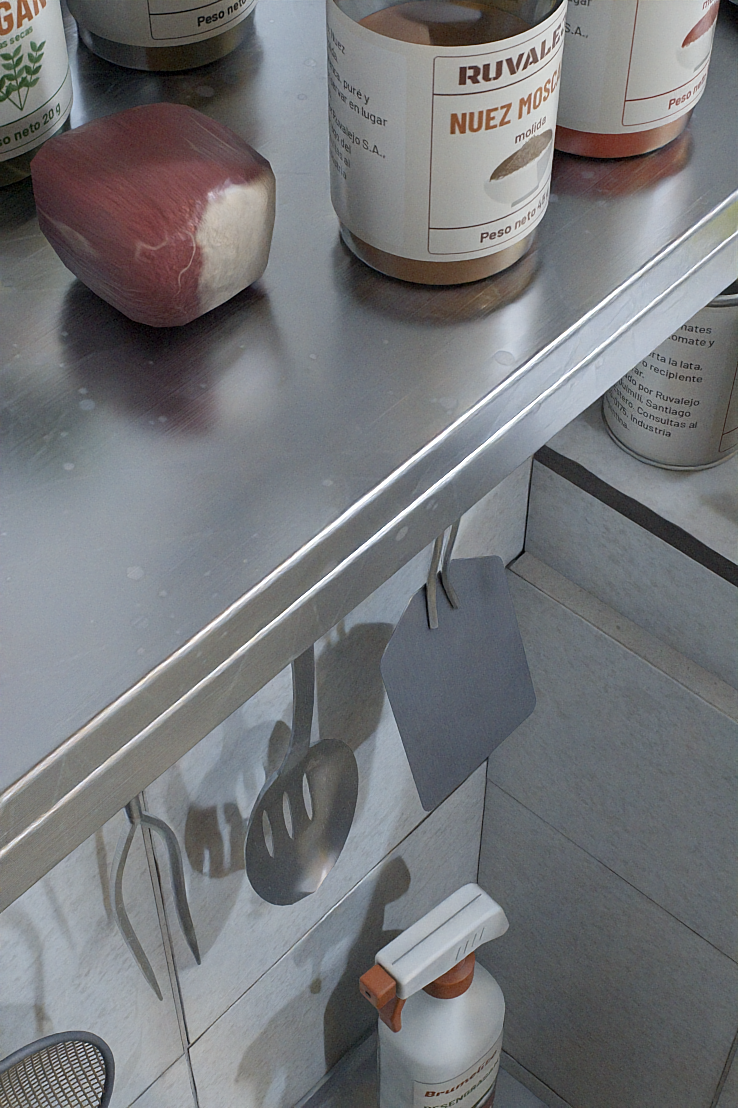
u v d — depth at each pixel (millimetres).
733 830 933
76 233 369
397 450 364
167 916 852
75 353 382
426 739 822
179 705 342
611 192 416
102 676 328
